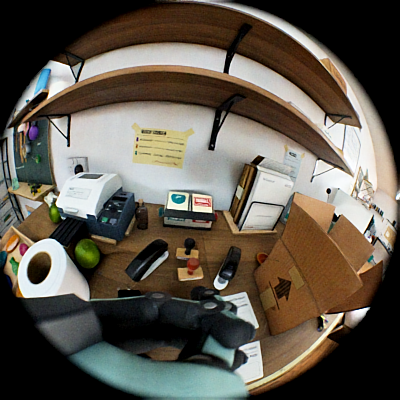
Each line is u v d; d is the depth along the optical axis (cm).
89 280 18.2
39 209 27.1
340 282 5.3
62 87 11.8
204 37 16.2
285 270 18.2
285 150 47.0
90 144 38.8
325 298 6.7
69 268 12.1
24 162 25.1
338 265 6.6
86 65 15.7
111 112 34.0
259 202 38.8
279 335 11.7
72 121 30.5
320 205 21.3
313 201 20.8
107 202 33.1
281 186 37.6
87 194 27.4
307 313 8.7
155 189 52.7
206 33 13.7
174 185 52.6
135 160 45.5
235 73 29.7
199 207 41.4
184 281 25.7
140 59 23.1
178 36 15.9
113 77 12.6
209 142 44.9
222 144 45.5
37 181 36.1
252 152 47.5
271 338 11.7
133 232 36.2
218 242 39.3
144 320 5.2
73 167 39.3
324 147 26.4
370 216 21.5
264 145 46.0
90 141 38.1
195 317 5.7
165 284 24.0
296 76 21.4
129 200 36.5
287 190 38.7
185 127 41.4
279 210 42.9
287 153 47.5
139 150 43.8
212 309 6.0
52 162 36.9
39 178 35.8
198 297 11.3
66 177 43.4
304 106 34.1
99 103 27.4
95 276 19.8
